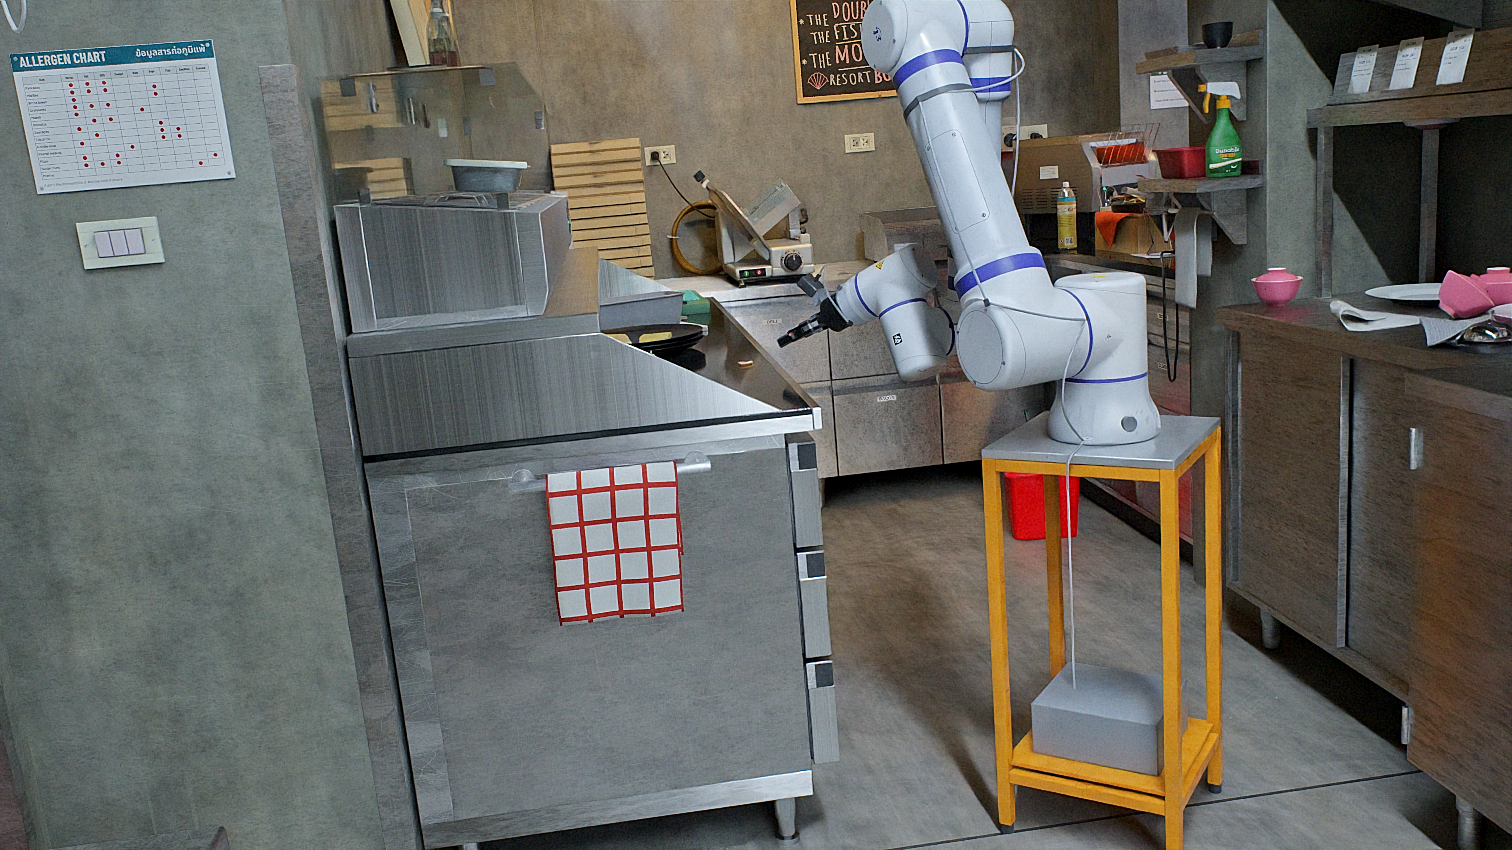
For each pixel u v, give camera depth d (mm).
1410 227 3005
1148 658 3065
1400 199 2987
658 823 2488
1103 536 4021
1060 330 2056
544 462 2121
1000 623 2245
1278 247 2971
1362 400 2486
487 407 2090
